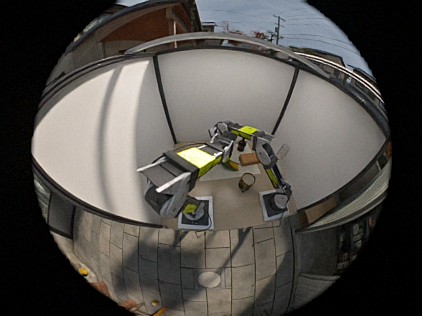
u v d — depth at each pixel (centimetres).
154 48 276.0
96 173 15.6
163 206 15.6
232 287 52.1
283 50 18.4
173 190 15.5
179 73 45.5
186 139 84.8
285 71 41.6
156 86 46.1
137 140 35.3
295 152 56.1
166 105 59.6
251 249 88.1
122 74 20.1
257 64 41.5
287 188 42.6
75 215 66.0
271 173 42.5
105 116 18.2
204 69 45.0
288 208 50.5
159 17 68.4
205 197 56.5
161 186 13.2
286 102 56.9
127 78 23.2
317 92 30.6
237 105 63.1
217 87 53.6
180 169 18.6
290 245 80.9
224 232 105.4
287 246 81.1
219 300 36.4
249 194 58.9
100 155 17.4
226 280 60.8
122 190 24.9
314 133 39.2
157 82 46.0
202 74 47.2
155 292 34.7
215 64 42.9
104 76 13.4
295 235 88.9
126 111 27.1
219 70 45.7
